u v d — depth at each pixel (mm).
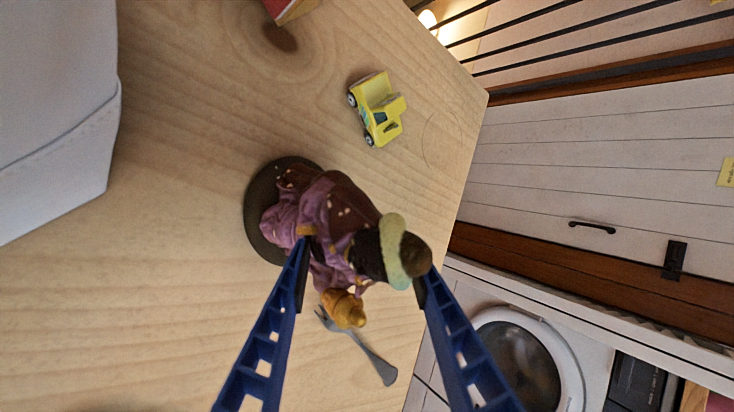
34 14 61
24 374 125
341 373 243
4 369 121
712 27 768
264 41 168
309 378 223
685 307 663
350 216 114
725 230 648
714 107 713
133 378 151
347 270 132
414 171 266
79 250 131
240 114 166
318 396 231
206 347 172
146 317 151
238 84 163
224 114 160
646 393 799
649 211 753
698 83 747
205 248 164
